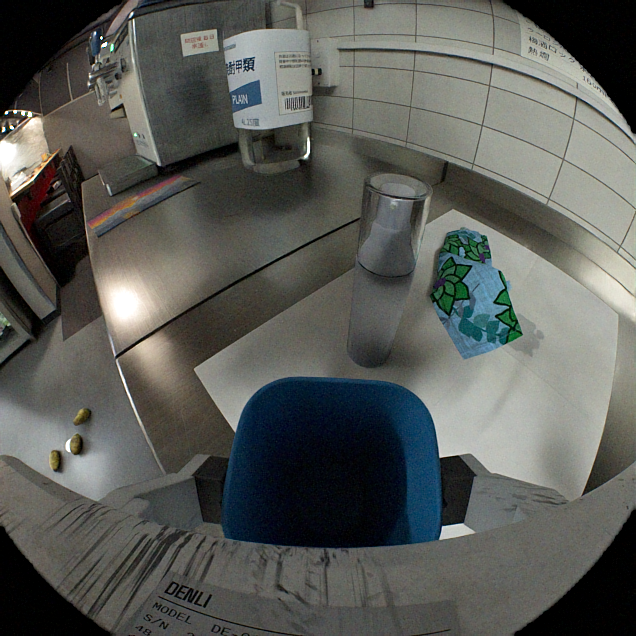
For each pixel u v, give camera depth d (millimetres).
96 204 494
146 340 233
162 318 251
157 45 346
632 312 234
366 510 136
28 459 823
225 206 401
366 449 130
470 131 374
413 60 354
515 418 172
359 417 110
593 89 139
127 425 1005
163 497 61
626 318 228
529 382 190
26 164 2660
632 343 201
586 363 194
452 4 213
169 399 195
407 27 308
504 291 219
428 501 70
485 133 356
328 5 357
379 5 299
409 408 91
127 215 418
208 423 183
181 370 212
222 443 174
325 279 277
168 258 317
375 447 122
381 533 94
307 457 148
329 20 389
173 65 405
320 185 437
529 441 159
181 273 295
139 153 661
